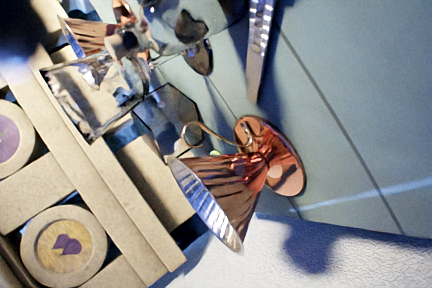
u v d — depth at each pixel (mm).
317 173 225
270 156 259
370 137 158
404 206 165
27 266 456
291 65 179
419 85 117
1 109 477
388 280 232
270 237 461
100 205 500
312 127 197
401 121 135
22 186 472
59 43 580
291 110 206
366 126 156
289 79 188
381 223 192
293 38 164
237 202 214
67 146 496
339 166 197
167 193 562
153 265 515
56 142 491
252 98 232
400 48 115
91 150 488
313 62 162
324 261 315
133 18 351
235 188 218
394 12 108
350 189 201
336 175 206
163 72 391
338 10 129
